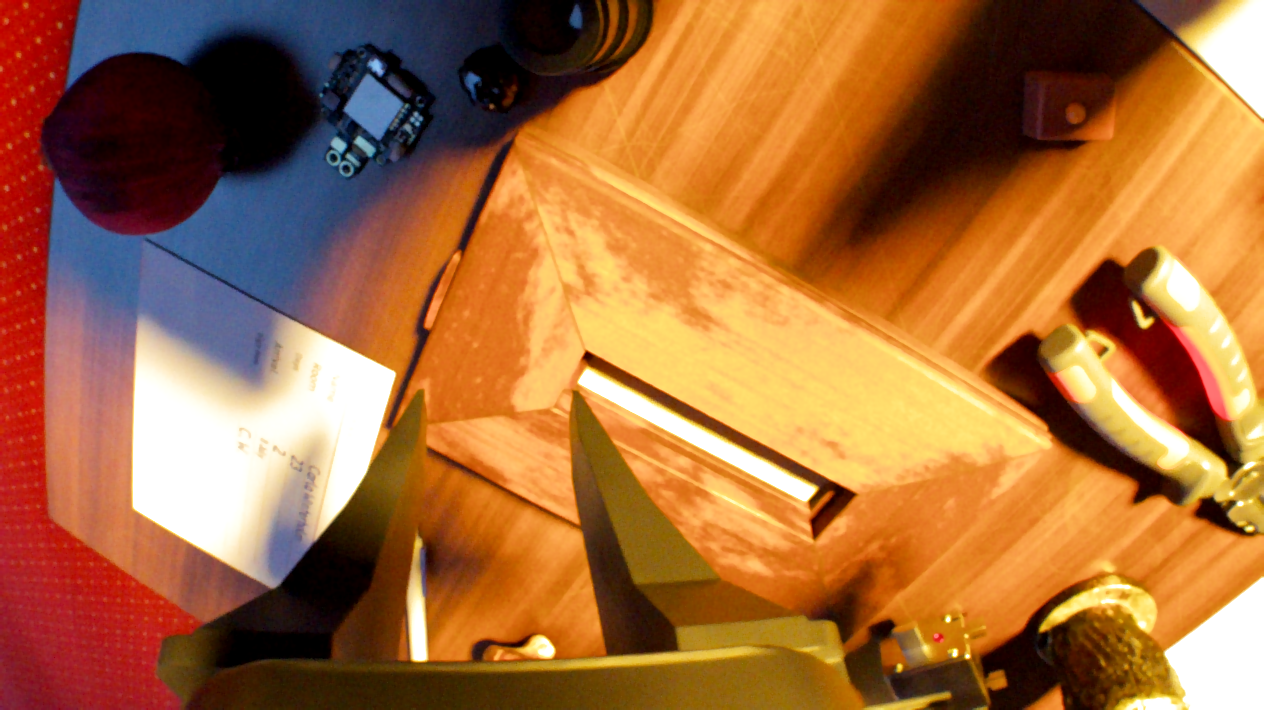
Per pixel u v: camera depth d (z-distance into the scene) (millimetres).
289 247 318
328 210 306
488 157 284
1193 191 239
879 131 254
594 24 194
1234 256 245
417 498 161
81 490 439
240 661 95
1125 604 320
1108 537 314
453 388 305
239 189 309
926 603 349
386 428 355
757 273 262
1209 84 221
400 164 291
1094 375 250
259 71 282
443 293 291
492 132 279
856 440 281
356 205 303
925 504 290
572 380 302
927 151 254
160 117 241
